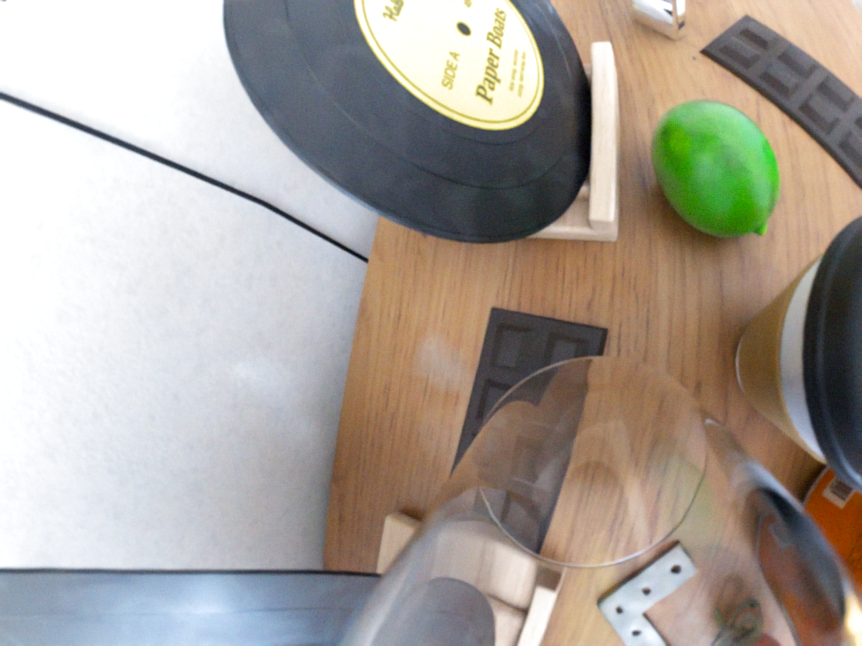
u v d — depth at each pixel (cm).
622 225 15.8
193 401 16.3
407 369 20.9
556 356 15.8
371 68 8.9
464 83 10.8
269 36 7.1
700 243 13.6
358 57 8.6
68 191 9.3
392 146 9.5
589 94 15.3
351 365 23.4
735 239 12.7
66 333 10.0
